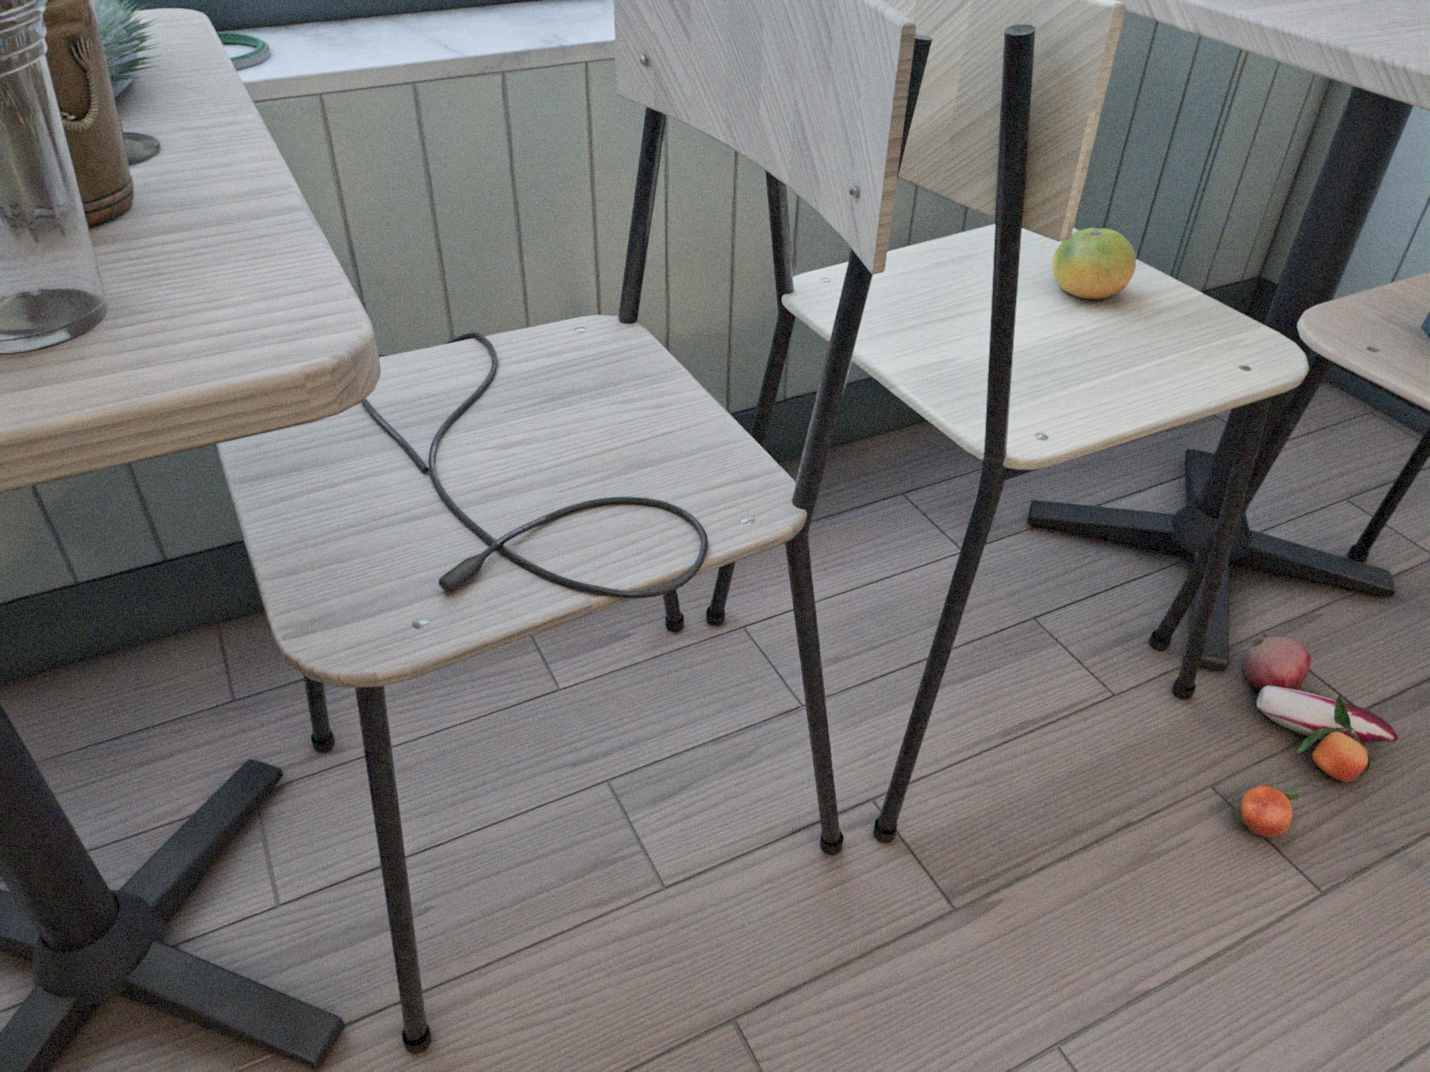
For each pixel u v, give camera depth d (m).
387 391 0.944
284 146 1.088
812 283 1.124
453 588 0.737
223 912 1.056
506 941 1.038
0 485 0.401
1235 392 0.969
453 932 1.044
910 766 1.075
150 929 0.985
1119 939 1.052
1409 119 1.650
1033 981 1.016
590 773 1.196
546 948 1.033
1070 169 0.701
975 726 1.260
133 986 0.953
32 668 1.288
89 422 0.403
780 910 1.069
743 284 1.445
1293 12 0.914
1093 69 0.662
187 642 1.342
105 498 1.213
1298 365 1.010
